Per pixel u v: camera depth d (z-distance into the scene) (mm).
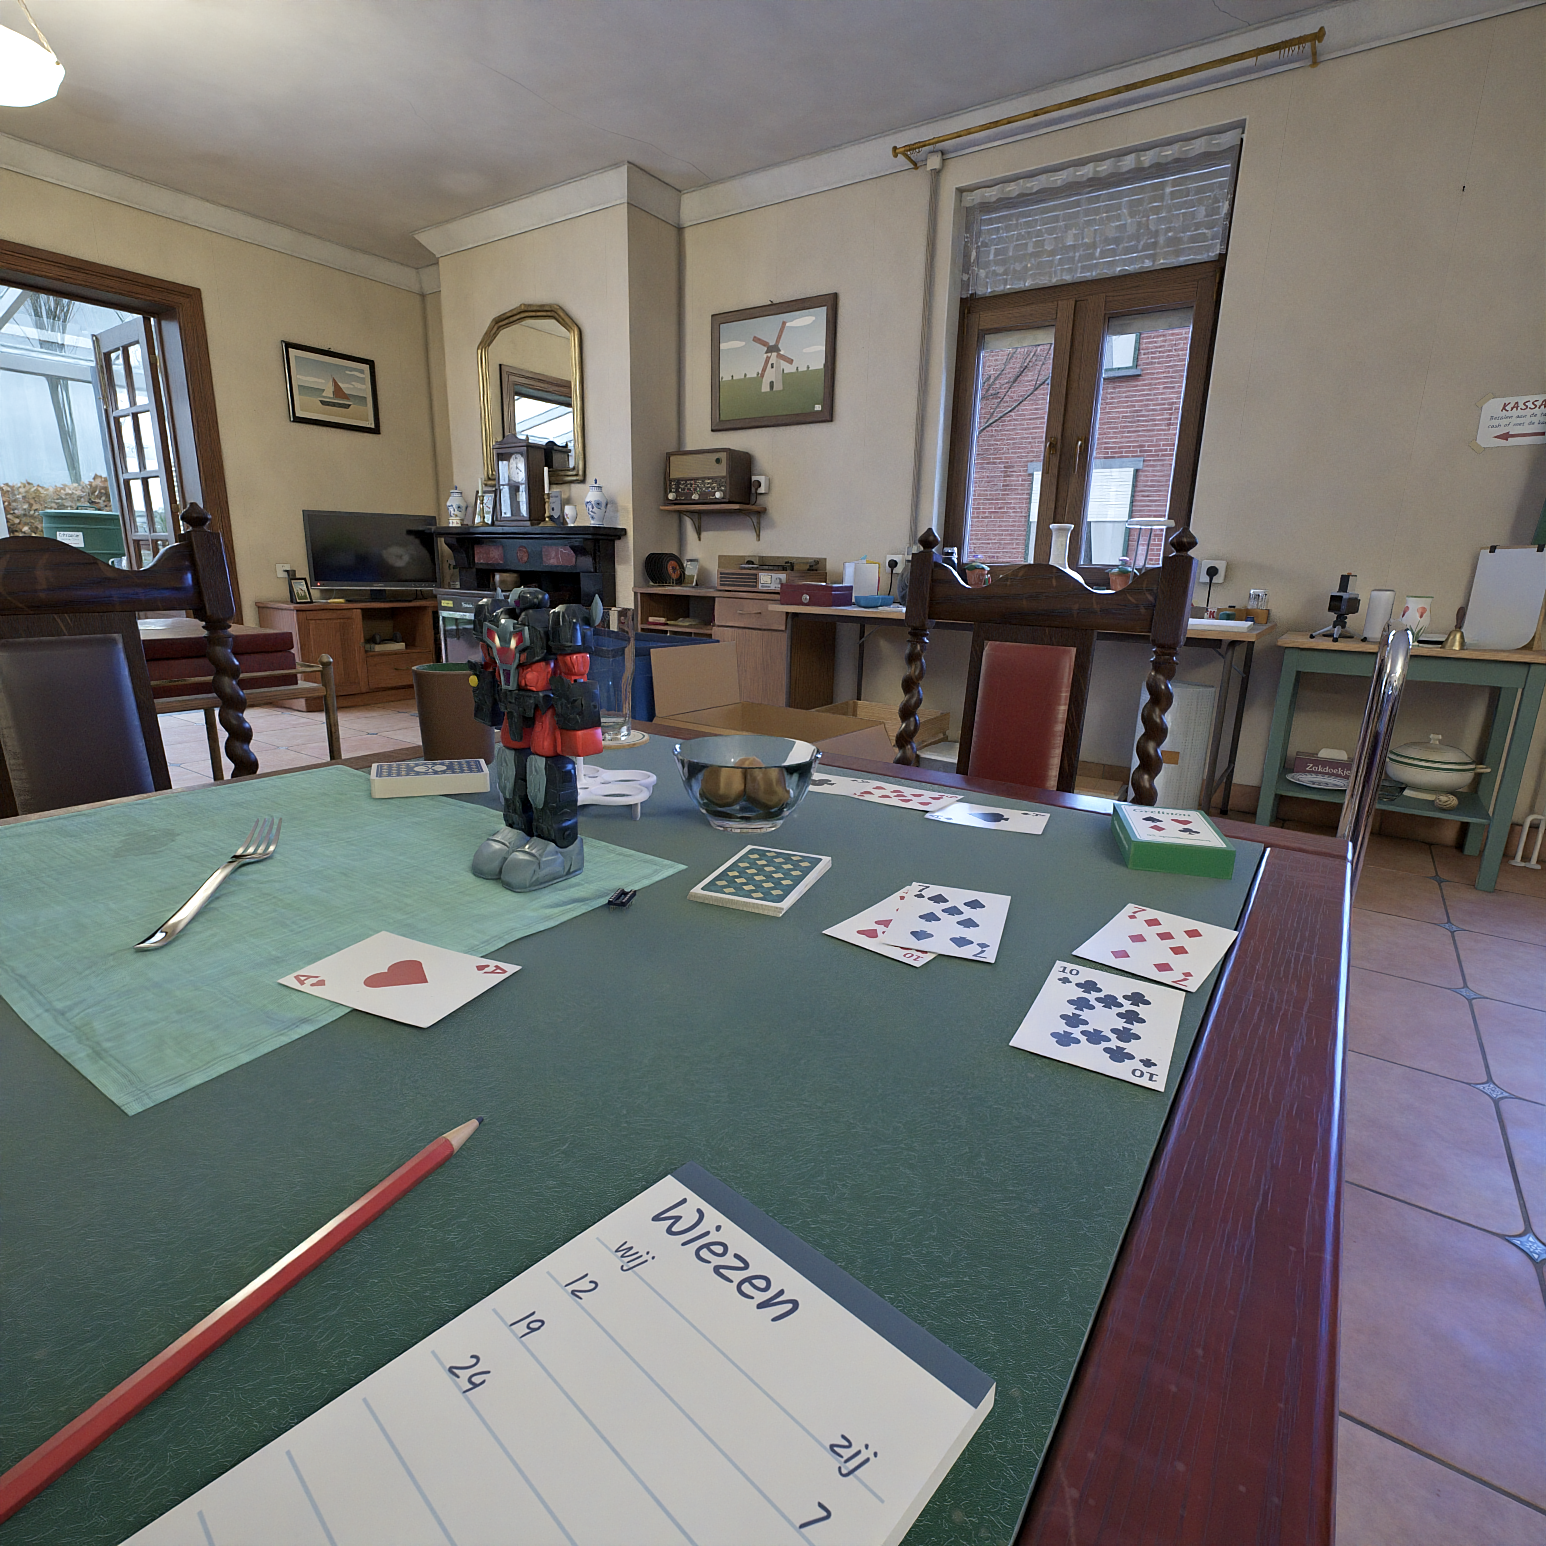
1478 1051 1672
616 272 4098
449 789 671
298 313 4898
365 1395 185
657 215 4144
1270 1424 191
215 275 4530
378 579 5233
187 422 4573
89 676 944
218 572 1060
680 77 3149
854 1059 328
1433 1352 1018
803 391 4056
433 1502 164
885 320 3766
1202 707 2935
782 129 3507
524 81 3202
